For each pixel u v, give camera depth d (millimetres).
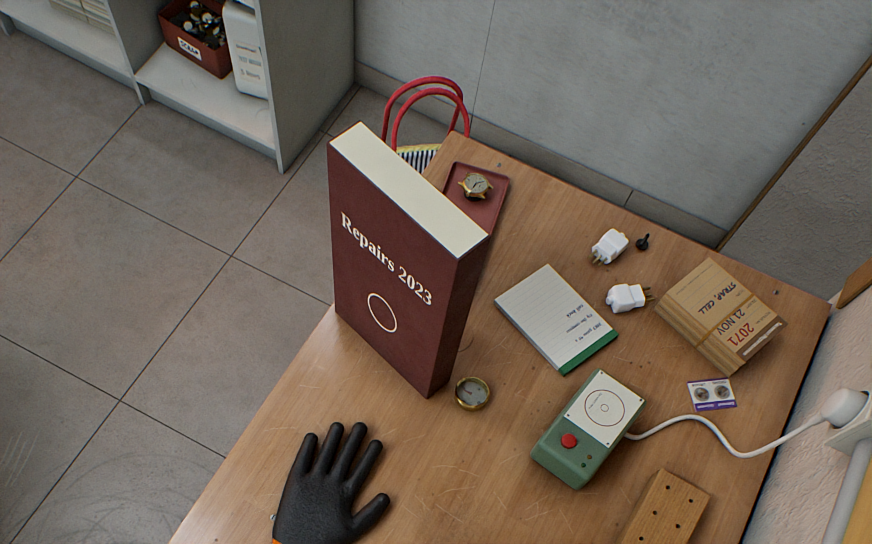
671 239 869
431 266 568
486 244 547
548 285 827
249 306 1812
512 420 775
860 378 695
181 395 1719
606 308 831
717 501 758
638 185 1906
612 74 1677
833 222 1681
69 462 1647
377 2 1826
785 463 758
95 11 1912
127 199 1900
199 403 1715
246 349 1771
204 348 1765
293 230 1898
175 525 1611
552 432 719
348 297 747
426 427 767
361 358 790
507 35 1724
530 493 748
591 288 839
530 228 863
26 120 1965
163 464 1658
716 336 782
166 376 1734
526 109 1874
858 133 1489
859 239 1688
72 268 1820
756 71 1520
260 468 741
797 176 1627
